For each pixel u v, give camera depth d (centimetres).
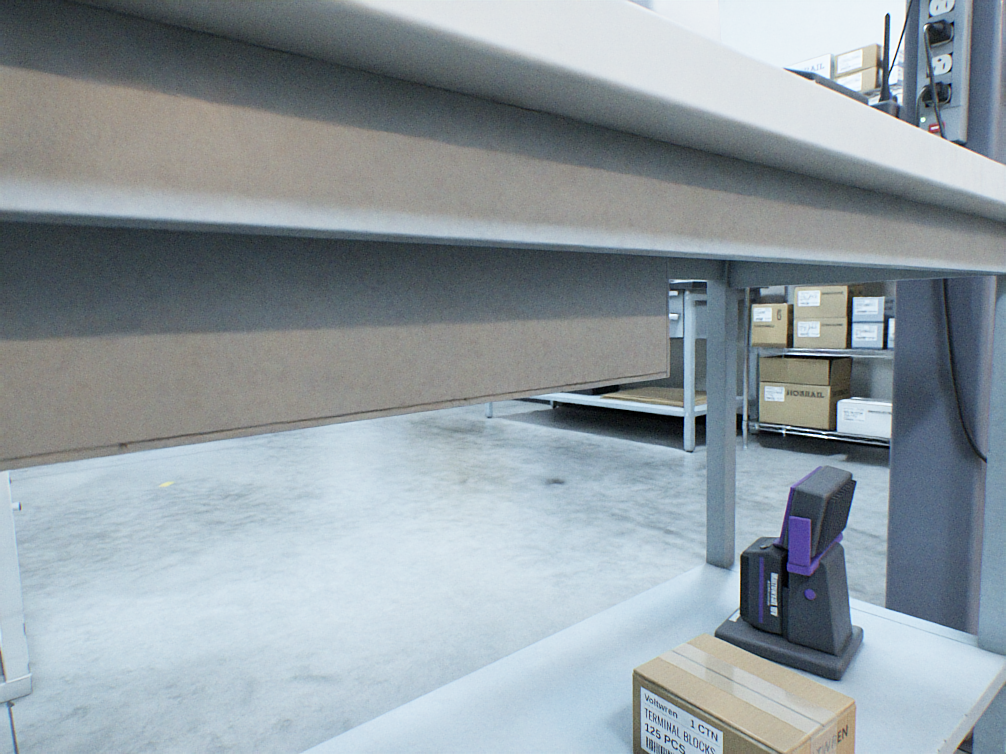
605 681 86.9
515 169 29.0
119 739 121.8
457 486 292.4
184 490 298.3
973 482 108.9
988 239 74.7
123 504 278.1
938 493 112.9
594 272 41.6
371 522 245.0
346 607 174.3
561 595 178.0
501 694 84.6
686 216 37.3
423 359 33.7
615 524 235.2
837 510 87.6
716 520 123.9
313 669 144.1
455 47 22.4
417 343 33.4
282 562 207.5
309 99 22.8
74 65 18.4
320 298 29.9
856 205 51.7
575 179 31.4
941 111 104.3
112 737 122.4
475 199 27.7
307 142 22.8
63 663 149.5
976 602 111.3
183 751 117.9
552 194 30.5
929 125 105.5
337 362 30.6
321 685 137.8
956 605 112.3
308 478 314.1
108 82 18.9
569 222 31.3
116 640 159.6
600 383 42.6
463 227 27.4
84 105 18.6
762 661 72.3
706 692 66.8
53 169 18.2
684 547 210.9
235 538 231.3
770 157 40.6
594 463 328.8
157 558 213.9
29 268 22.9
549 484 291.5
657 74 28.7
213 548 221.8
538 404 539.8
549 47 24.5
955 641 94.7
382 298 32.0
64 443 23.9
